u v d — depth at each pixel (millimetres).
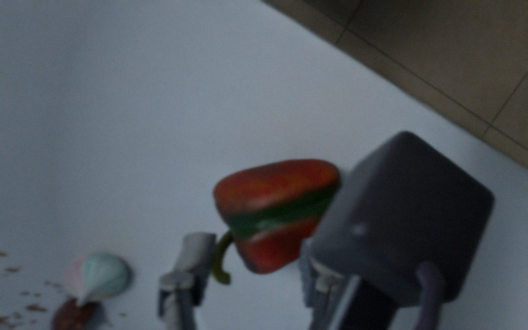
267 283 416
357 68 366
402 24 1092
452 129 412
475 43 1166
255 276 410
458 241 83
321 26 1040
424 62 1144
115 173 342
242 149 363
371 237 75
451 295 80
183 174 357
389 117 390
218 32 327
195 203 369
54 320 359
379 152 87
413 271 78
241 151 364
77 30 302
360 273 86
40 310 365
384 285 86
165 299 175
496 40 1180
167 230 370
